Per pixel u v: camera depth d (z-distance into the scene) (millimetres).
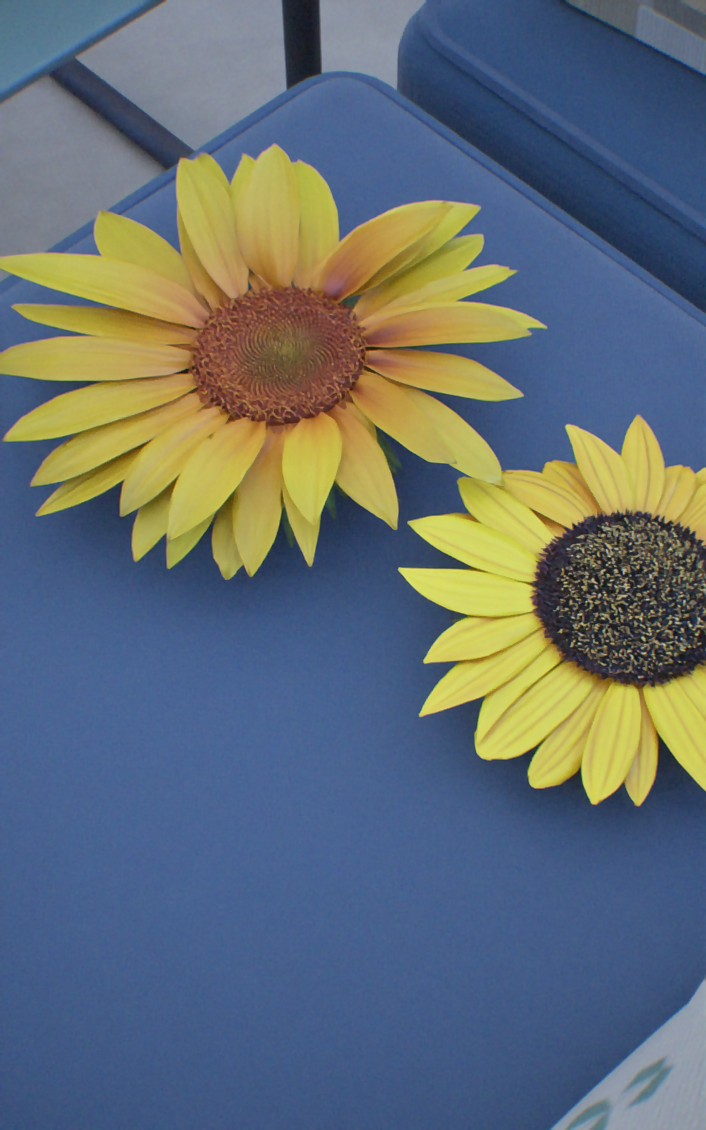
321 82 761
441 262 648
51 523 637
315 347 625
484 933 560
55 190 1247
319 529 636
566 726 571
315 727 597
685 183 727
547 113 751
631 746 557
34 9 900
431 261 647
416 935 560
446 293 635
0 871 570
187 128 1278
